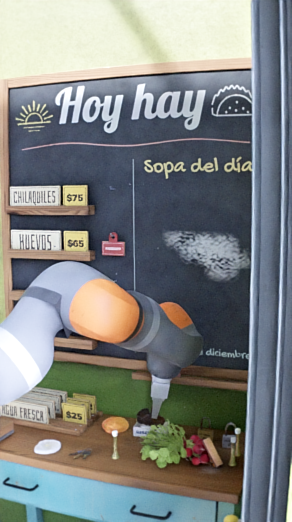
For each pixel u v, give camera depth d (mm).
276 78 747
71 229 1791
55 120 1761
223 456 1550
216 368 1682
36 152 1798
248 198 1593
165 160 1659
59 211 1752
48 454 1559
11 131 1819
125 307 1139
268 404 811
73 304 1124
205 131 1608
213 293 1664
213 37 1588
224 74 1567
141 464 1508
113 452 1546
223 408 1727
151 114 1654
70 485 1509
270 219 776
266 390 810
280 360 756
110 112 1696
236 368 1670
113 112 1693
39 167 1801
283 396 802
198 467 1489
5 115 1809
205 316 1681
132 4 1653
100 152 1724
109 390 1851
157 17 1634
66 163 1767
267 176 770
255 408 818
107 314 1114
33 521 1981
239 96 1562
